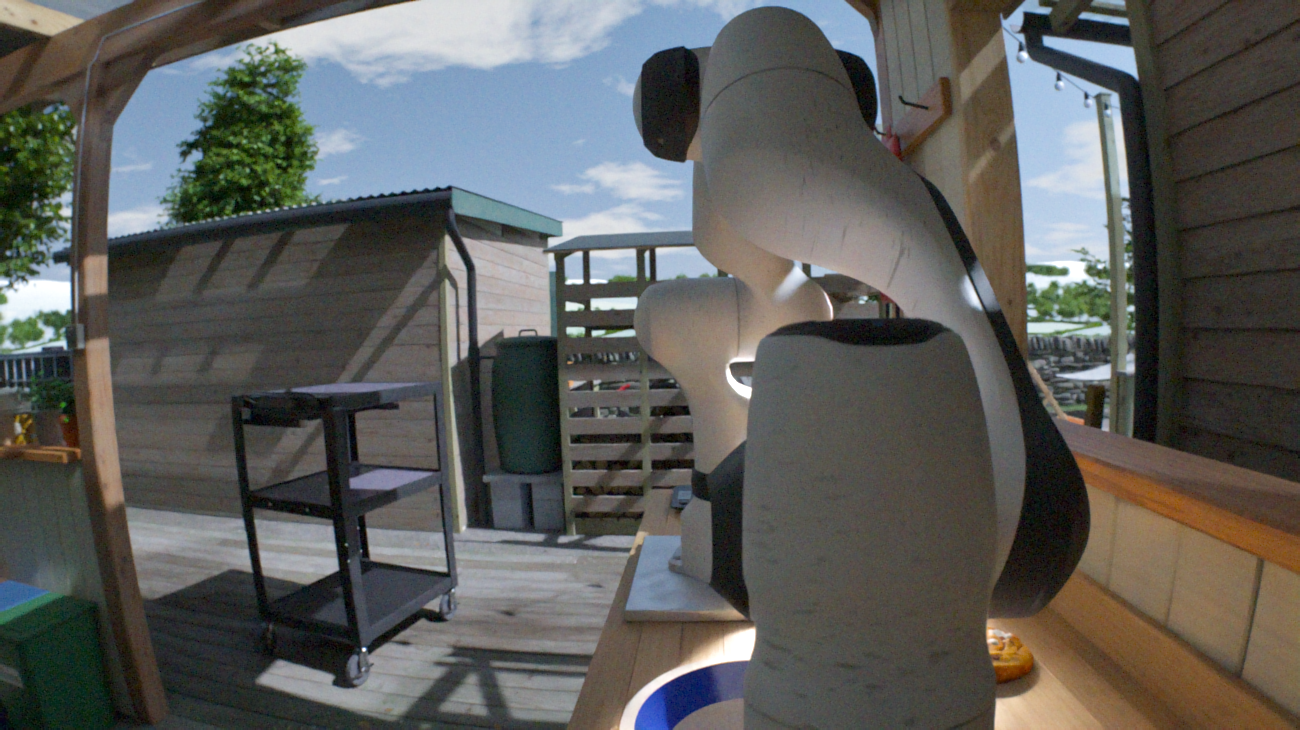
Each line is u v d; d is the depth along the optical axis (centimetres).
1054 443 25.1
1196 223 118.1
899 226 32.4
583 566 326.0
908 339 18.1
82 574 152.0
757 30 38.1
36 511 152.5
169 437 396.6
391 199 343.0
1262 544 31.9
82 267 144.4
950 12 87.7
